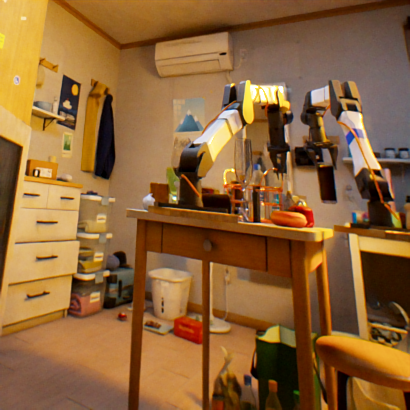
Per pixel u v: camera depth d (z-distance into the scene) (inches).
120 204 154.74
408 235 40.46
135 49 174.37
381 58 118.75
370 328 83.61
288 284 114.67
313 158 61.08
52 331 95.58
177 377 77.37
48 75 134.04
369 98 117.35
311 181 119.38
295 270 38.16
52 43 137.60
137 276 47.11
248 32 146.04
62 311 107.37
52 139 132.59
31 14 98.13
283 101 53.30
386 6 121.89
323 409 70.64
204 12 141.12
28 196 98.49
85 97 151.90
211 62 144.58
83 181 145.47
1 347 82.74
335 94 53.46
